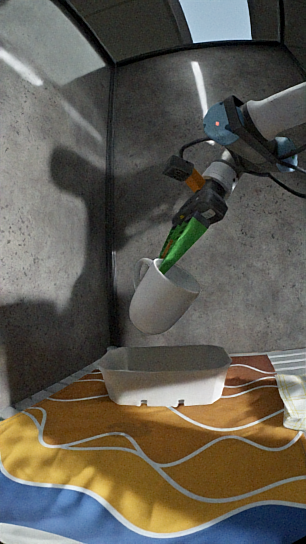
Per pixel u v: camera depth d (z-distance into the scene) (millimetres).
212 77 526
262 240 476
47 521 67
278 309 454
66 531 61
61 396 303
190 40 520
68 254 435
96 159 552
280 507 67
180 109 556
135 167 589
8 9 145
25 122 307
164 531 71
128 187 591
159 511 95
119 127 616
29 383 296
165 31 1033
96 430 219
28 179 331
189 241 334
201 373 264
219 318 498
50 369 348
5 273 285
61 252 415
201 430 211
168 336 534
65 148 425
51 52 328
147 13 846
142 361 371
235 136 250
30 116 316
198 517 83
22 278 317
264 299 467
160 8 794
